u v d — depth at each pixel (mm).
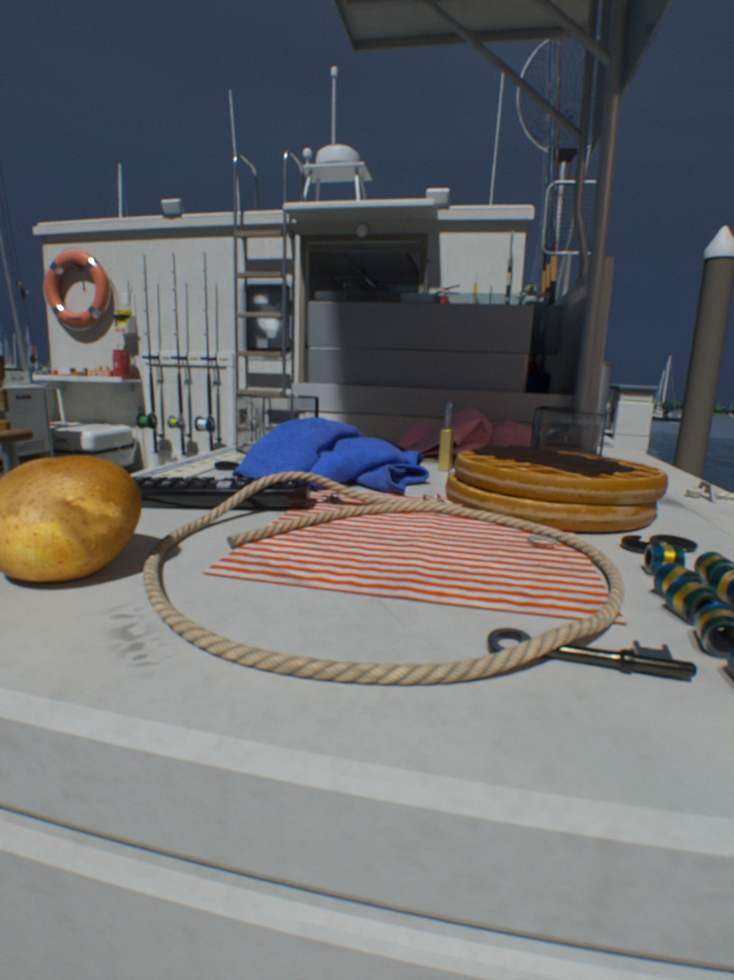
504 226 3331
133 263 3900
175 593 243
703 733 156
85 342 4128
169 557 288
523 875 132
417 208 3150
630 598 256
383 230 3488
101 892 168
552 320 1233
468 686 178
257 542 315
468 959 144
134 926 169
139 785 152
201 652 193
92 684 169
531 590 258
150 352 3906
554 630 192
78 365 4186
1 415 1526
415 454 570
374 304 935
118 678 174
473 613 234
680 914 125
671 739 153
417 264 4774
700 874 121
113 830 159
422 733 154
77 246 3964
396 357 947
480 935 150
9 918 184
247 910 157
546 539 338
